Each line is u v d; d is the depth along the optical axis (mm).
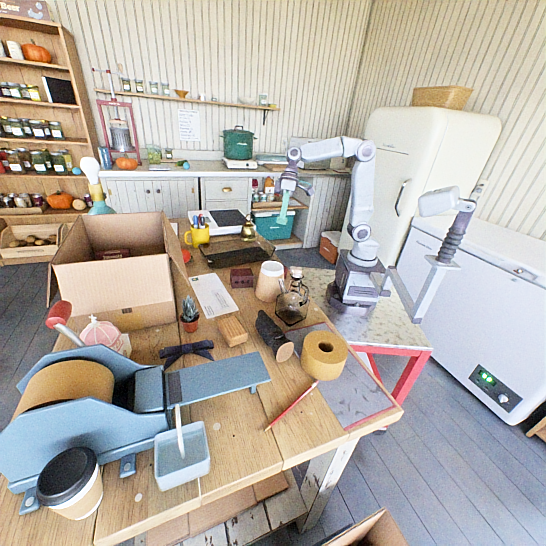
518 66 1680
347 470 1193
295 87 2804
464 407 1517
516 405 1360
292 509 889
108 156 2063
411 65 2352
